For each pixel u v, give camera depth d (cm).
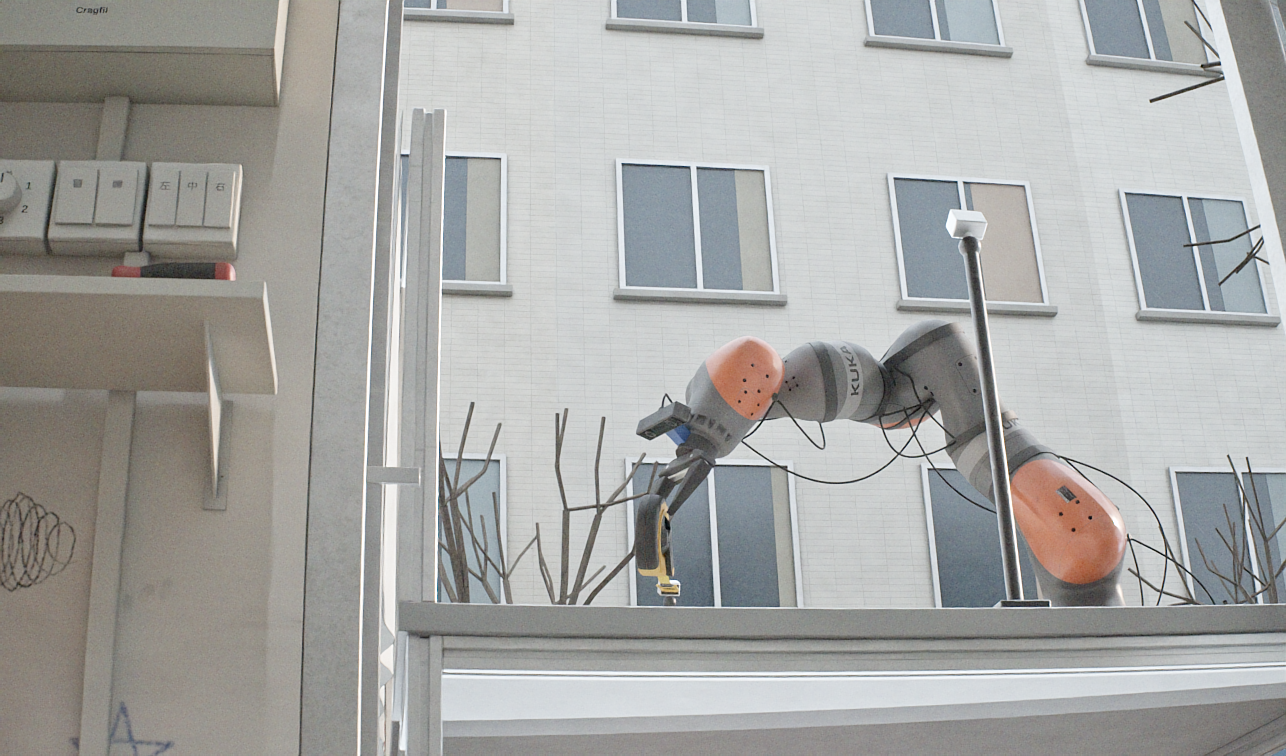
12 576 136.1
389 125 174.7
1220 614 183.6
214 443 139.2
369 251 156.1
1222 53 194.2
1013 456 277.9
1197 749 245.5
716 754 227.4
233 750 133.0
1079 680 199.5
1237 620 183.6
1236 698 215.1
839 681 193.2
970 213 205.1
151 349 136.0
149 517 140.3
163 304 128.9
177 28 150.4
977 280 201.0
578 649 171.4
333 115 162.0
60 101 156.3
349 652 139.6
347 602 141.5
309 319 150.6
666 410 263.9
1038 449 278.2
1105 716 219.1
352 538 144.0
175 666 135.2
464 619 169.7
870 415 288.3
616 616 172.5
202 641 136.5
